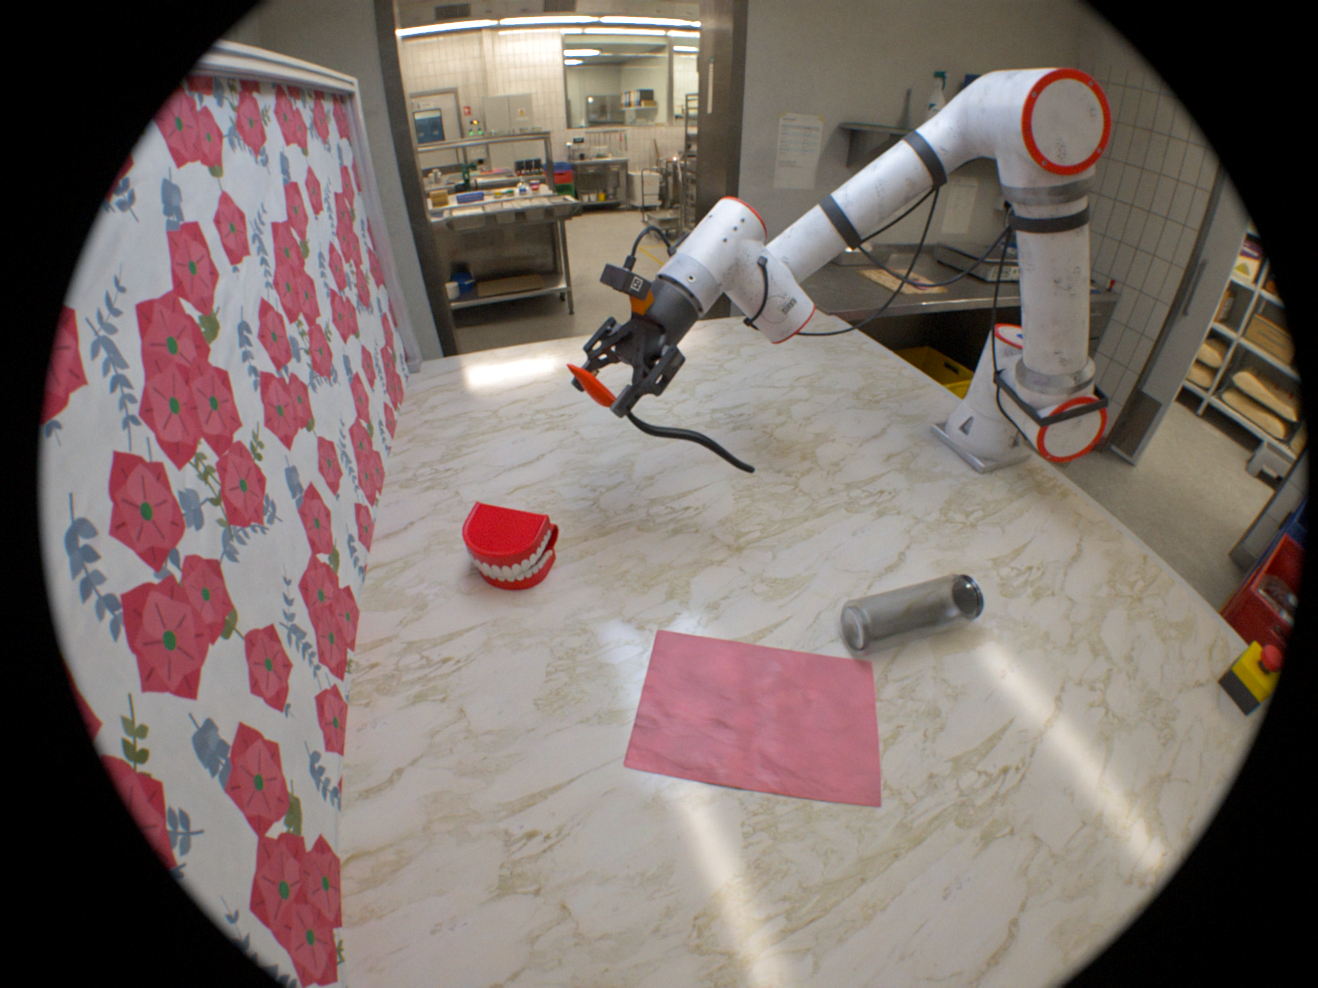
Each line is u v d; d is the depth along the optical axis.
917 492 0.772
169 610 0.252
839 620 0.583
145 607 0.229
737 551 0.673
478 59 6.069
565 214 3.151
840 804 0.417
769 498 0.760
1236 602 1.056
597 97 9.193
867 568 0.647
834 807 0.415
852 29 1.520
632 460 0.835
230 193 0.376
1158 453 2.456
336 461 0.606
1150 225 1.820
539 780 0.436
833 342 1.241
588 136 7.382
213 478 0.333
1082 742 0.437
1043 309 0.543
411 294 1.624
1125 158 1.808
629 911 0.349
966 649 0.543
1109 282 2.141
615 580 0.633
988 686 0.503
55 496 0.167
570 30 6.278
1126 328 2.122
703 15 2.131
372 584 0.617
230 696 0.294
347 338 0.715
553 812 0.413
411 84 5.942
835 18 1.478
